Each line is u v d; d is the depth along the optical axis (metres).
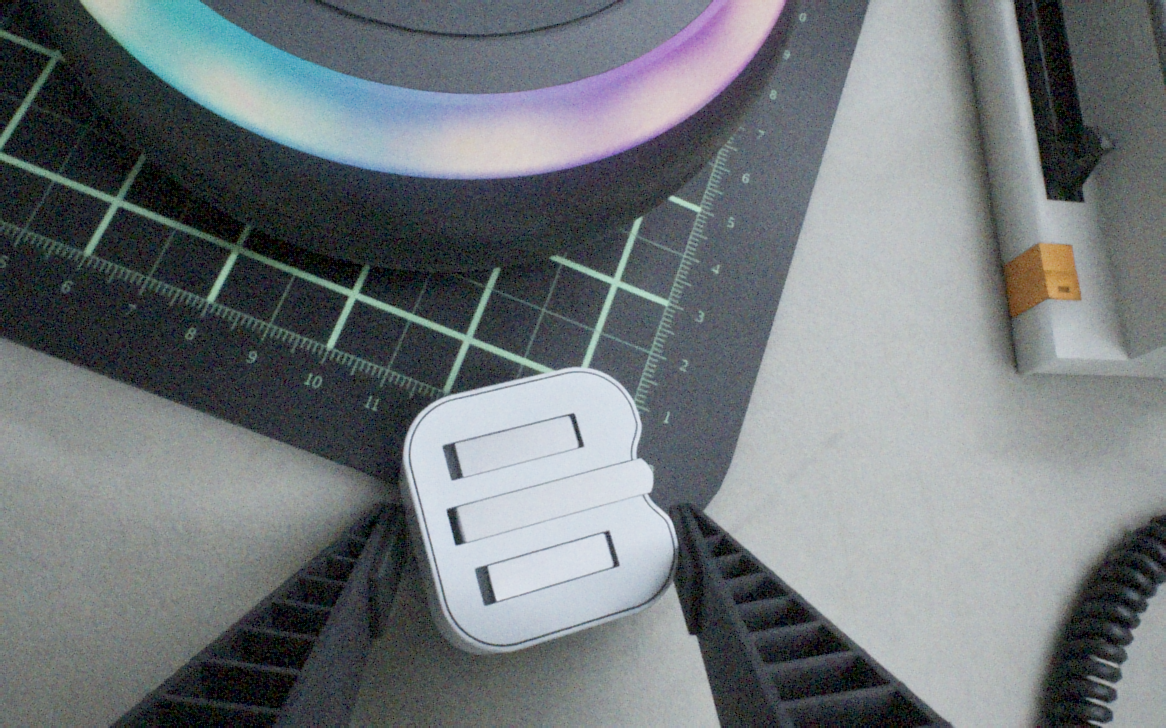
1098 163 0.253
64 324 0.200
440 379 0.214
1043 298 0.242
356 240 0.172
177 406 0.204
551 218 0.172
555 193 0.168
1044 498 0.242
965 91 0.272
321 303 0.213
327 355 0.210
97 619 0.190
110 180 0.210
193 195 0.213
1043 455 0.246
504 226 0.170
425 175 0.159
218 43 0.151
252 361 0.206
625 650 0.210
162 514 0.198
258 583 0.198
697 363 0.228
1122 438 0.252
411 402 0.211
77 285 0.203
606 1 0.165
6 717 0.183
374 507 0.196
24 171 0.207
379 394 0.210
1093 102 0.256
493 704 0.202
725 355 0.230
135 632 0.191
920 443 0.239
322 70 0.152
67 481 0.196
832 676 0.135
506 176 0.163
